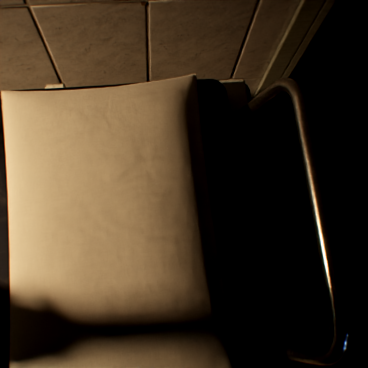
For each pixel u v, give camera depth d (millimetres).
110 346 579
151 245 608
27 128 669
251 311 693
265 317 748
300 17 792
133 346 582
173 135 670
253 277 766
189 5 750
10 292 626
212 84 798
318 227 614
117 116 670
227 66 967
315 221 618
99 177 630
